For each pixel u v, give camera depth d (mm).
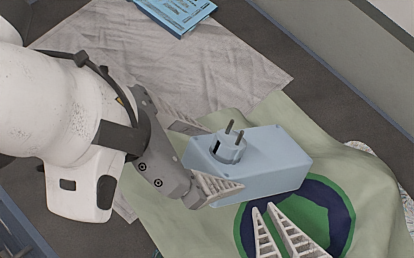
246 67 1103
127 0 1163
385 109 1093
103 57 1107
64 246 943
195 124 831
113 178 644
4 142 561
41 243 966
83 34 1130
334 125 1053
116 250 942
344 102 1075
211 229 955
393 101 1065
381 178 959
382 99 1084
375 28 1002
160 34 1133
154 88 1078
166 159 695
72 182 642
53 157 615
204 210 970
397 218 942
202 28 1140
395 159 1024
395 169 1016
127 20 1148
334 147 1018
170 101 1066
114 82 632
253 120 1050
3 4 633
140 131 641
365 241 904
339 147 1017
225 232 954
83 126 604
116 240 950
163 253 937
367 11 994
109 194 645
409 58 980
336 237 946
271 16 1193
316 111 1065
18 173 999
